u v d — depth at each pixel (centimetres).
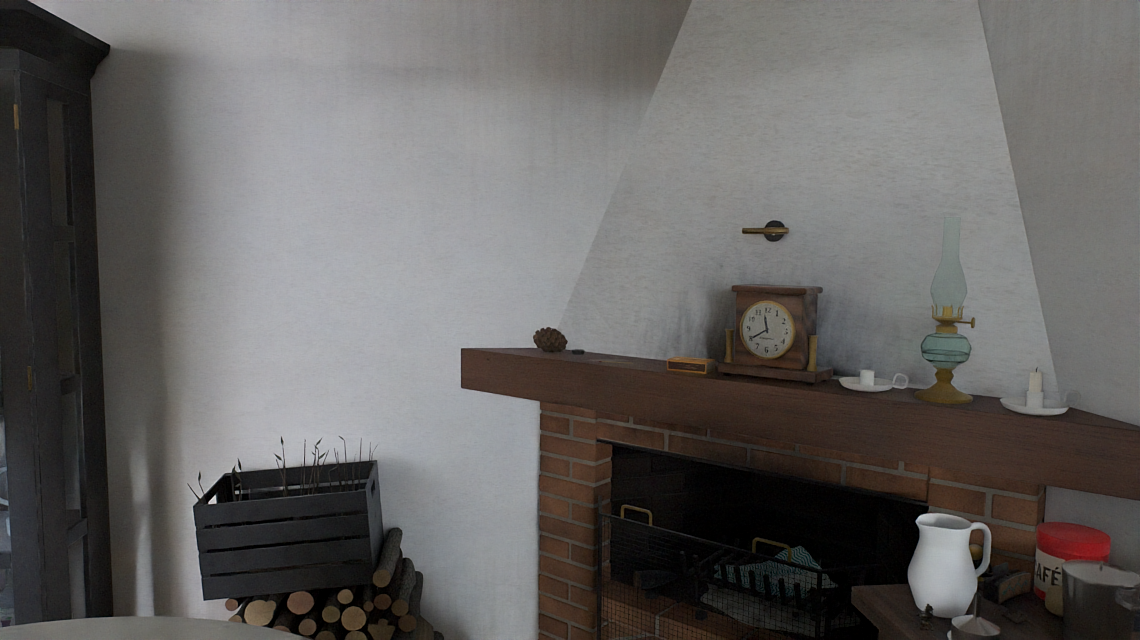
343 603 234.5
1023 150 191.0
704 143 249.4
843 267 214.6
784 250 225.8
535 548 275.6
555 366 241.6
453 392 267.7
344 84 255.5
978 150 200.2
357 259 260.8
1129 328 160.1
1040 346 183.2
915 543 214.2
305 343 261.4
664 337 243.4
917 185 207.4
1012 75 194.8
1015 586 134.4
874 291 208.3
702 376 212.2
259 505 228.9
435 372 266.5
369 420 265.7
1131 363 159.6
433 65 257.7
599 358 244.4
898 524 228.5
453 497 271.0
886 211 210.8
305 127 255.4
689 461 267.3
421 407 267.1
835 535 259.0
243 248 256.7
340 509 231.8
